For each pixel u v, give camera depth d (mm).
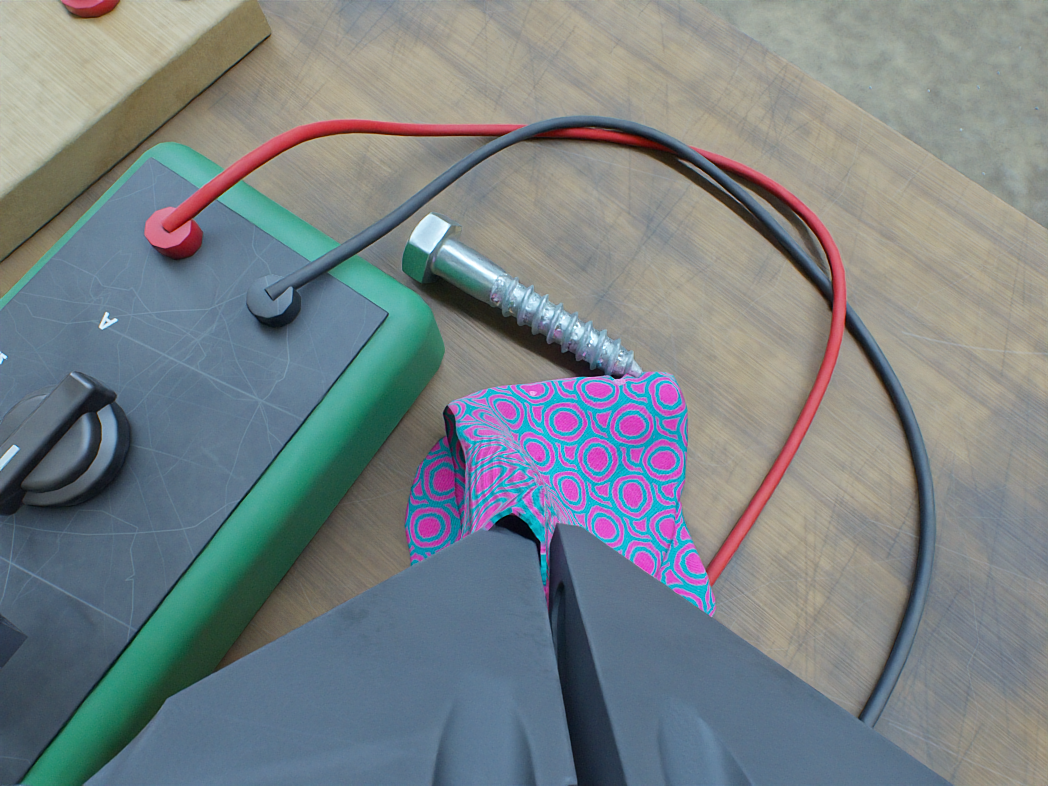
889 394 181
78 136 180
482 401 155
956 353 185
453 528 166
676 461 168
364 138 201
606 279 189
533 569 79
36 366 136
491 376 180
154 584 125
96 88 183
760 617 164
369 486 171
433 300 186
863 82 1300
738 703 59
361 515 169
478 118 203
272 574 148
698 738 55
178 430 133
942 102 1291
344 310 141
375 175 197
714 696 60
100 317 139
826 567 168
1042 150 1264
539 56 210
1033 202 1232
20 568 125
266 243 145
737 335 185
